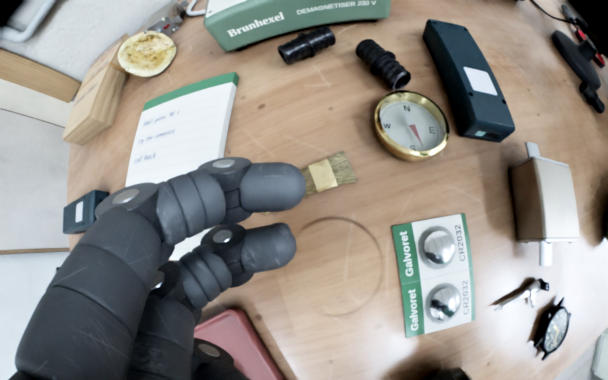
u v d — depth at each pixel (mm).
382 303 124
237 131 140
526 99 85
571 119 68
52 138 690
